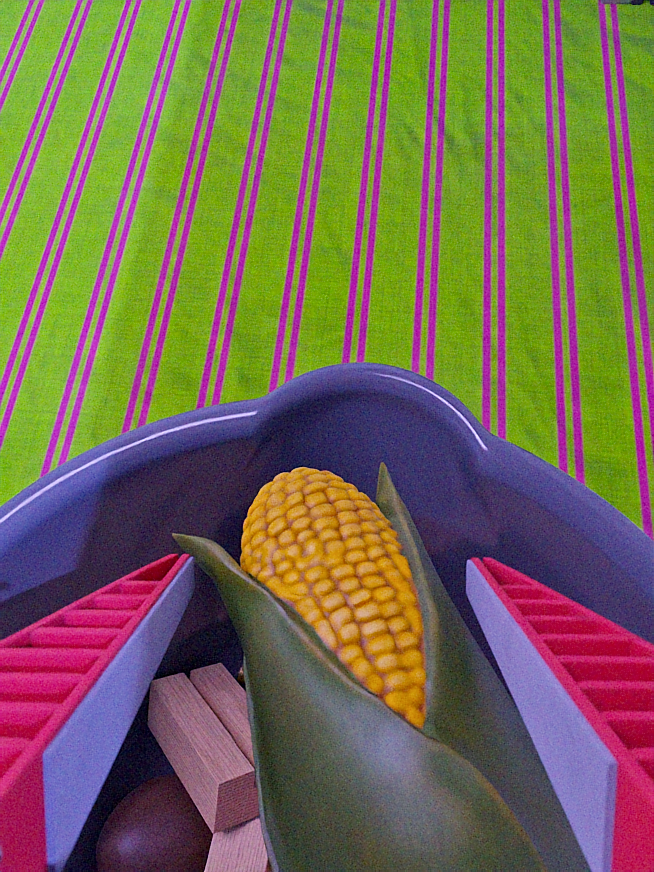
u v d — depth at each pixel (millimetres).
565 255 604
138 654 116
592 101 676
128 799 385
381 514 169
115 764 412
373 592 147
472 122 676
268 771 145
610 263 597
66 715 87
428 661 138
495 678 148
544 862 119
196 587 388
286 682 140
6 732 89
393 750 126
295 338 587
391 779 124
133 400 573
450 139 669
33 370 592
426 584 151
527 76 696
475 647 149
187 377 579
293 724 136
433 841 118
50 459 556
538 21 728
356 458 319
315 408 300
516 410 546
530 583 144
